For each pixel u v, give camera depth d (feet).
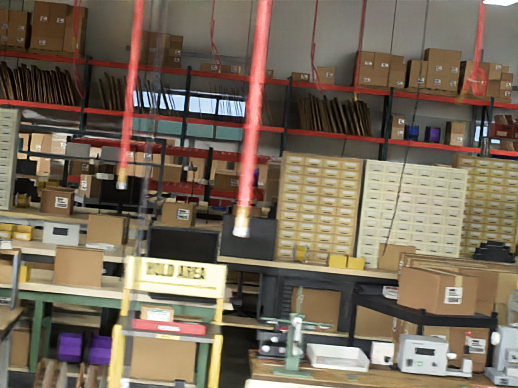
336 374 22.514
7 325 22.770
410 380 22.663
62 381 23.810
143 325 22.839
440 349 23.130
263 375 21.858
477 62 19.186
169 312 23.556
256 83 10.615
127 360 12.945
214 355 22.612
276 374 21.876
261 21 10.594
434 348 23.126
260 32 10.598
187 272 24.128
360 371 23.020
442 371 23.150
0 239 23.143
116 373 22.626
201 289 24.150
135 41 14.978
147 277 24.116
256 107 10.630
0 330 22.373
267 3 10.592
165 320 23.557
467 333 23.504
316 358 23.765
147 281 24.120
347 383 21.897
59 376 23.229
